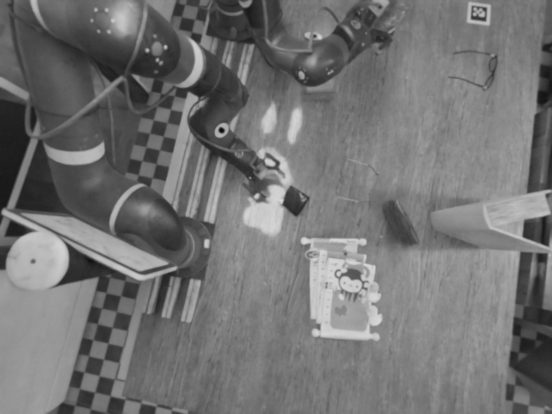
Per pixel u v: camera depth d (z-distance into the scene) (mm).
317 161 1067
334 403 973
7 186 1693
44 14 397
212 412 969
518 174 1065
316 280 1009
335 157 1069
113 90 2010
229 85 654
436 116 1089
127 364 987
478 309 1010
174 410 1778
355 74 1107
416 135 1080
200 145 1072
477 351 994
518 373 1768
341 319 989
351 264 1006
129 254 519
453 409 973
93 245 476
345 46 671
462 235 965
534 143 1287
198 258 979
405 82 1104
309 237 1036
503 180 1062
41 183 1934
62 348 1681
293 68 668
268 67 1108
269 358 989
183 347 992
